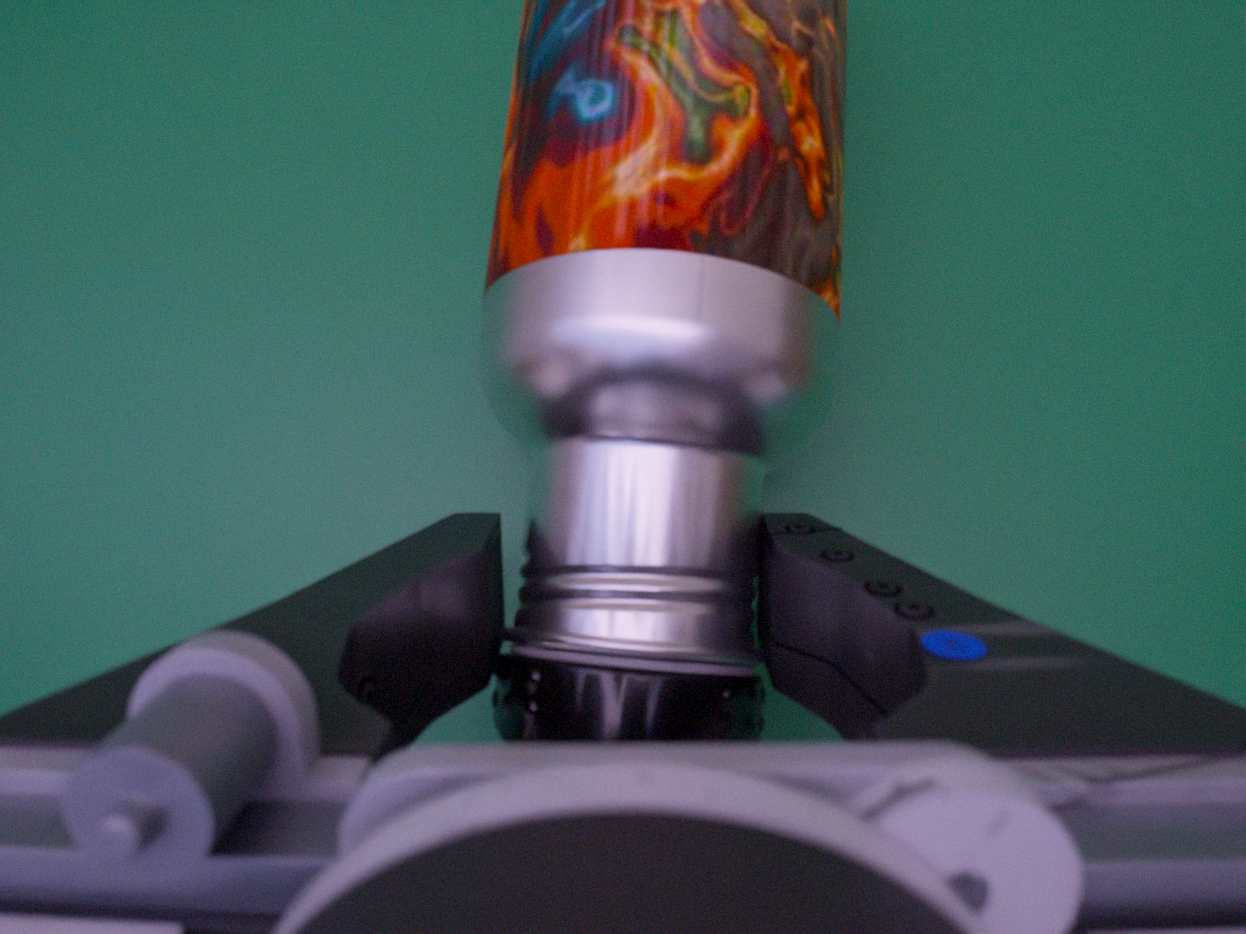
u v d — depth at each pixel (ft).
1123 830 0.229
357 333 0.677
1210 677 0.570
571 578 0.444
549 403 0.451
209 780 0.205
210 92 0.747
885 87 0.706
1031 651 0.318
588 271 0.432
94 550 0.643
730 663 0.436
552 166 0.462
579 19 0.479
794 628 0.436
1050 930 0.176
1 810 0.239
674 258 0.425
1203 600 0.584
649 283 0.422
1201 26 0.704
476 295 0.679
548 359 0.438
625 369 0.423
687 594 0.434
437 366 0.665
